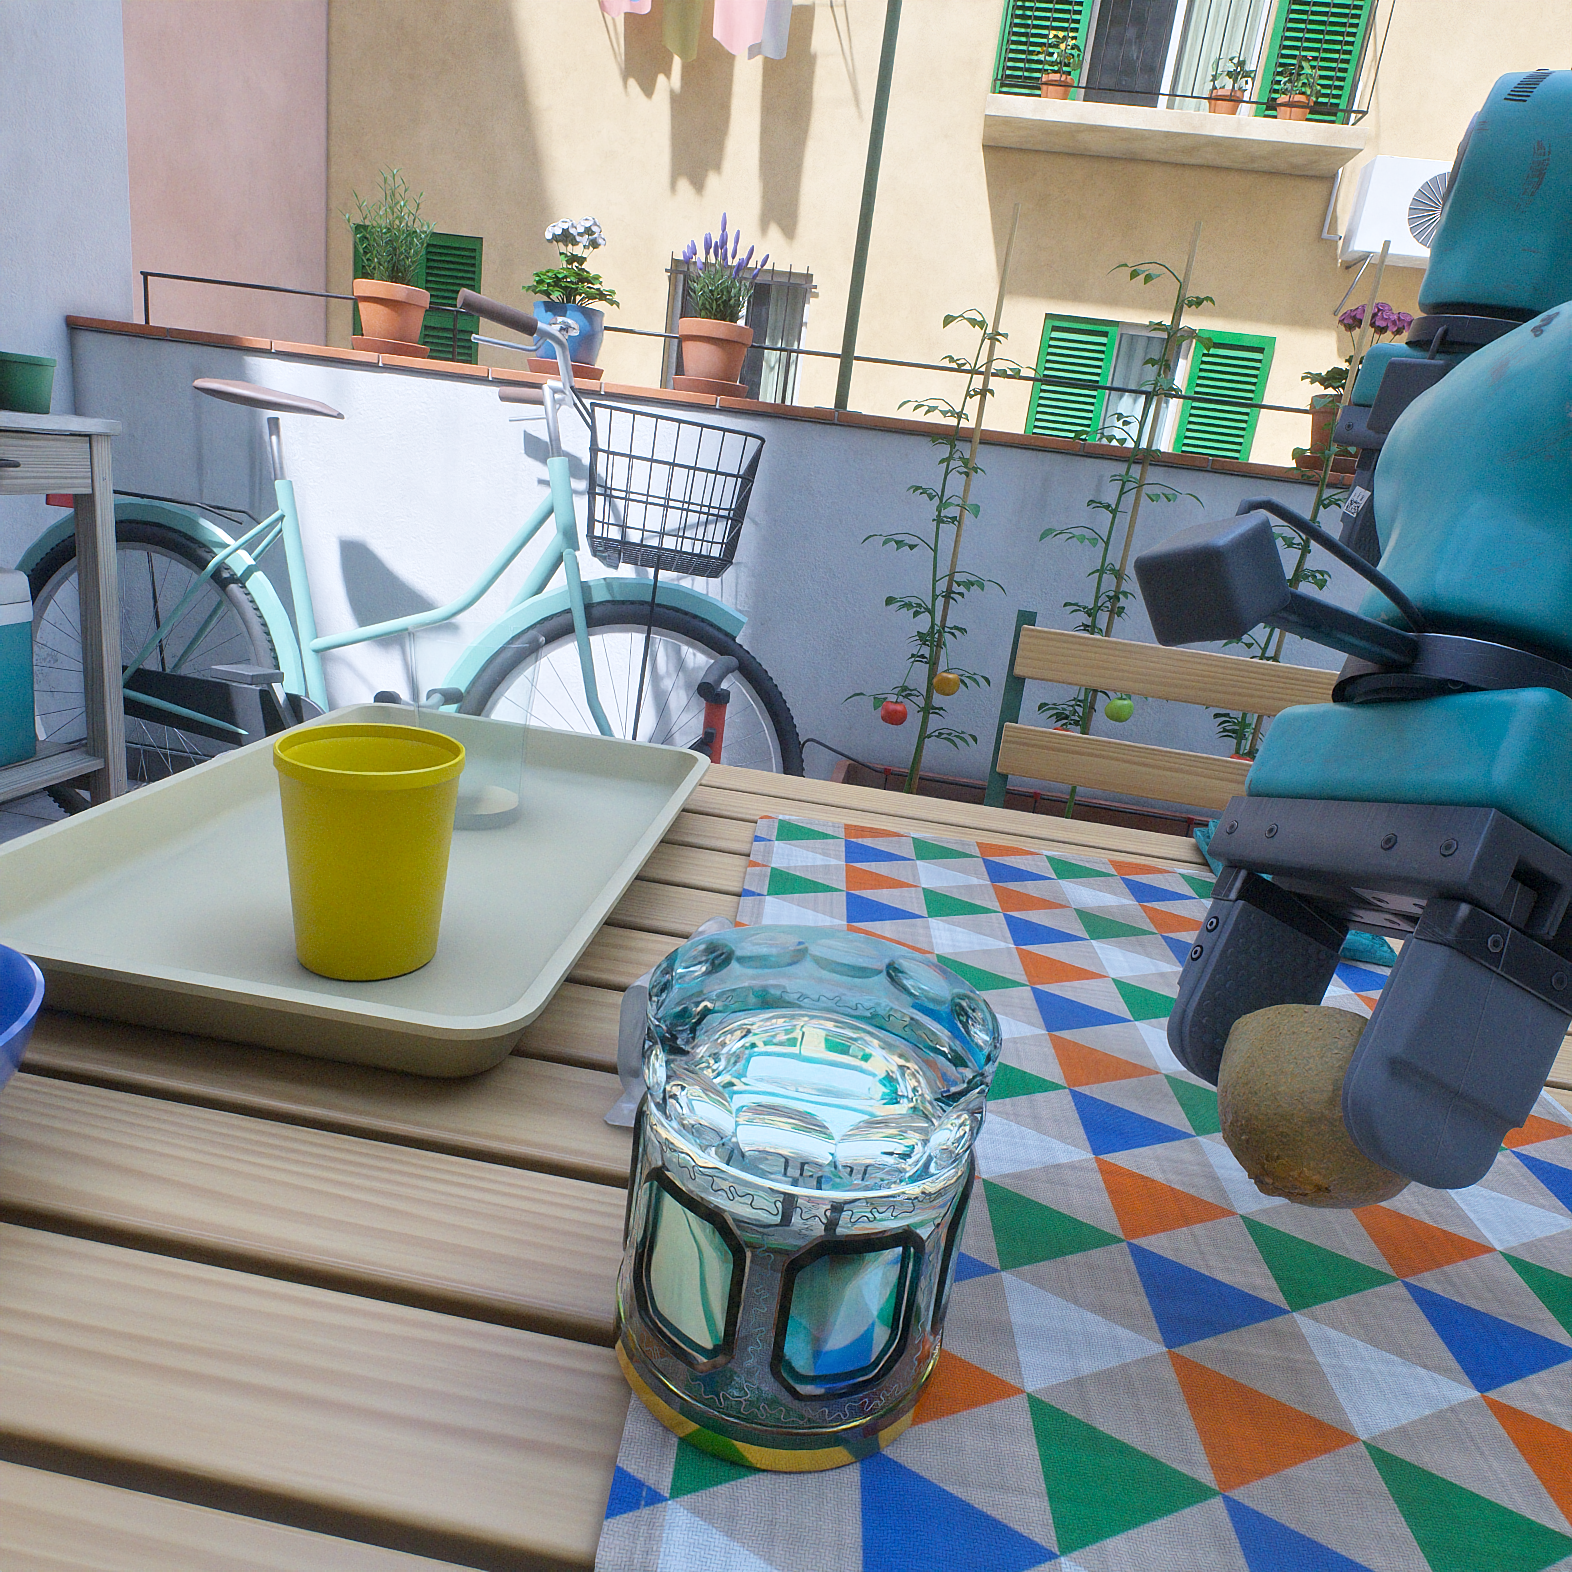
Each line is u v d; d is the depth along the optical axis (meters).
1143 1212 0.341
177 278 2.469
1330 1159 0.258
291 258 7.448
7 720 1.890
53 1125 0.322
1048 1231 0.327
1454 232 0.526
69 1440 0.229
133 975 0.350
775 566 2.248
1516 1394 0.287
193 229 6.488
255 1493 0.225
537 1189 0.322
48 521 2.374
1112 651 1.101
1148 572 0.252
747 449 2.195
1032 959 0.516
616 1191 0.326
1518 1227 0.359
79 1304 0.262
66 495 2.184
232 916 0.456
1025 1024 0.452
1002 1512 0.235
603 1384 0.259
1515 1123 0.245
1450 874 0.240
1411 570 0.287
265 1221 0.296
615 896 0.457
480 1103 0.359
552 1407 0.251
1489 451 0.277
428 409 2.274
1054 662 1.110
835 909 0.545
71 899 0.449
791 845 0.628
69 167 2.279
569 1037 0.405
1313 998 0.316
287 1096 0.350
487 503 2.307
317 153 7.543
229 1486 0.226
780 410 2.152
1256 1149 0.273
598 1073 0.385
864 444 2.158
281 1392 0.246
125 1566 0.205
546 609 1.956
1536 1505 0.254
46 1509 0.214
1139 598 2.154
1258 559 0.244
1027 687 2.234
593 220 2.175
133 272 6.084
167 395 2.353
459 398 2.258
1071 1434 0.257
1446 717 0.263
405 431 2.293
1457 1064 0.241
